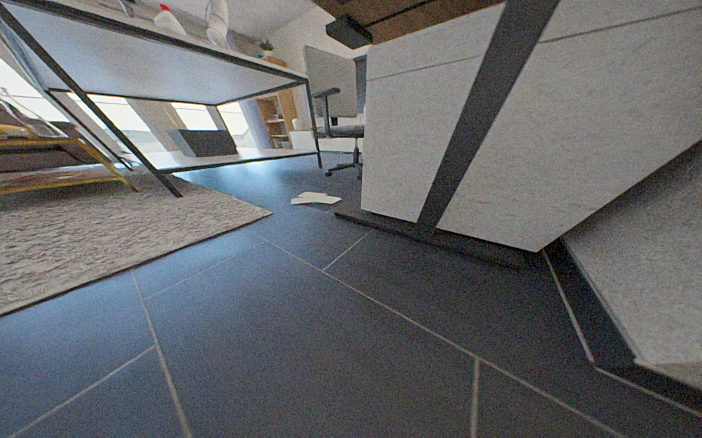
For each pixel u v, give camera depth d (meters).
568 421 0.194
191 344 0.275
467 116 0.276
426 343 0.269
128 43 0.727
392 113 0.413
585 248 0.363
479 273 0.400
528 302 0.330
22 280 0.393
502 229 0.439
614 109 0.247
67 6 0.521
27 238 0.574
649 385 0.208
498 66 0.227
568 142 0.289
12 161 1.350
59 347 0.276
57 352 0.269
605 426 0.190
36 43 0.510
